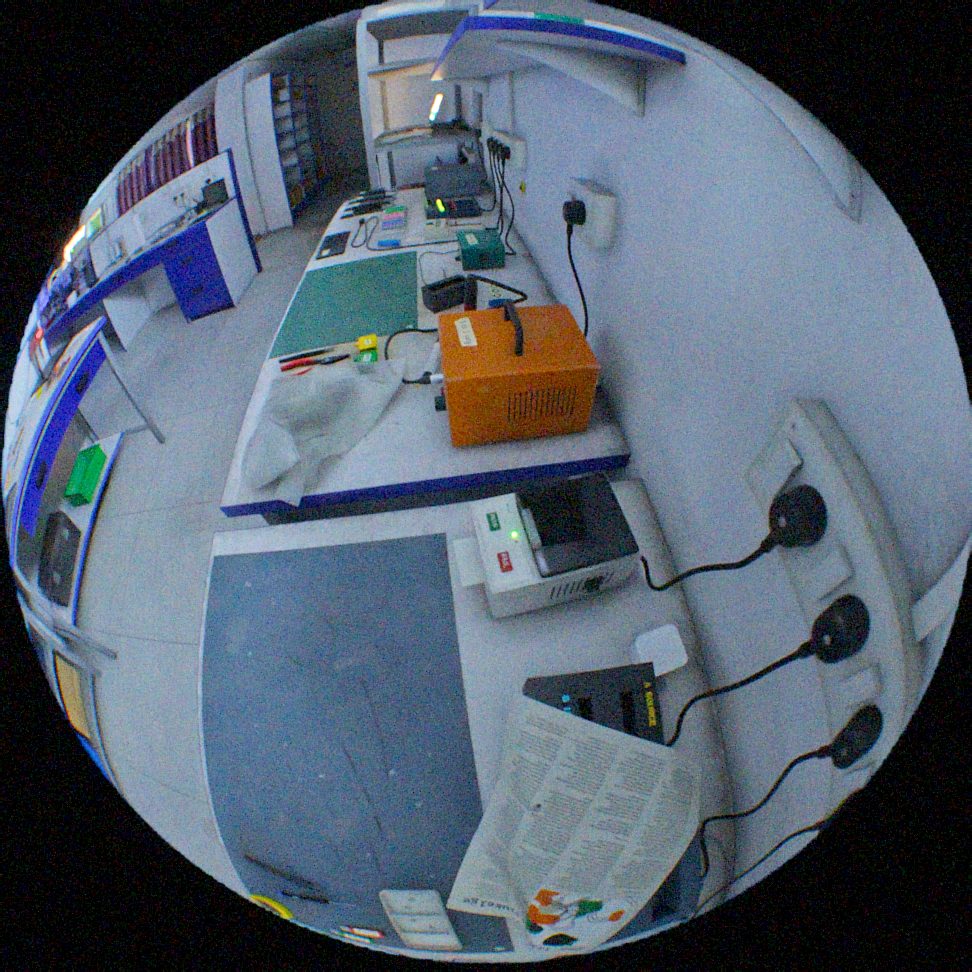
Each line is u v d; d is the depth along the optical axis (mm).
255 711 361
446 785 327
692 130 238
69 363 854
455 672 400
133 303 2308
